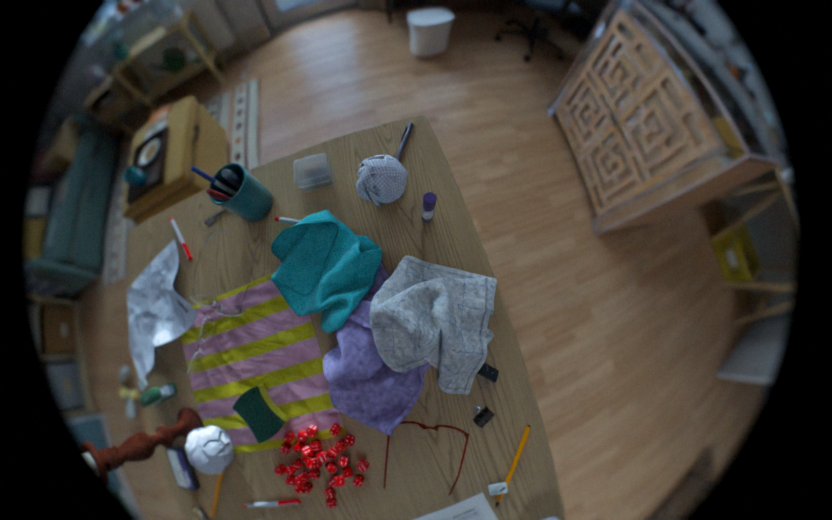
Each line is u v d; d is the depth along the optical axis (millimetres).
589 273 1143
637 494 777
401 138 478
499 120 1389
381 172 374
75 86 919
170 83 1299
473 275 403
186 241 433
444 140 1346
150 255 425
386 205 446
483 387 360
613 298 1105
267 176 467
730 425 796
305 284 405
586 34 1622
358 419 341
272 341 383
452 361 341
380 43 1604
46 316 728
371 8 1758
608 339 1051
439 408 357
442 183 457
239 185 368
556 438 932
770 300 852
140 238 436
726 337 990
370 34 1643
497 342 383
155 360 365
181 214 450
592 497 813
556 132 1373
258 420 322
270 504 292
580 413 959
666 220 1220
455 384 350
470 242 427
